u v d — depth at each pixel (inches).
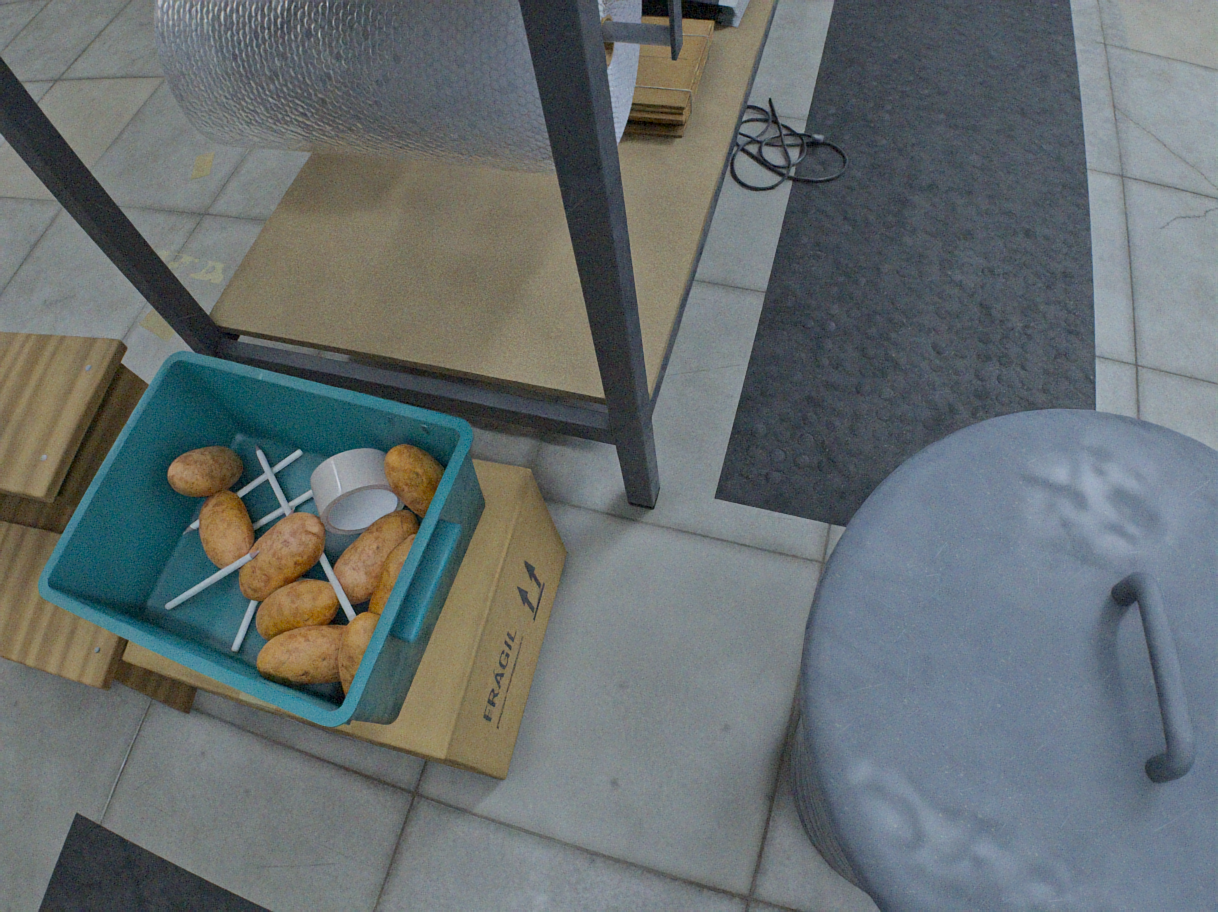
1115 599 18.23
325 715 25.27
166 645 26.95
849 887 35.40
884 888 16.76
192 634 33.21
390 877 37.68
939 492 20.58
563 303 41.50
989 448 21.04
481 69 28.30
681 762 38.96
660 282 41.47
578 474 46.91
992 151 55.43
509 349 40.51
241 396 34.06
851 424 46.35
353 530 34.00
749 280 52.12
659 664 41.34
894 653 18.73
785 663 40.65
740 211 55.01
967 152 55.58
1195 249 49.90
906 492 20.77
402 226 45.48
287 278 44.68
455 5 27.41
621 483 46.35
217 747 41.51
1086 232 51.28
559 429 40.06
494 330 41.18
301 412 33.29
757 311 50.90
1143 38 60.80
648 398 36.79
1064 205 52.48
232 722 42.11
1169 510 19.34
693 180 44.66
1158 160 53.96
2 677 44.64
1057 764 16.82
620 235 26.21
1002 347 47.69
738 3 50.70
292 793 40.03
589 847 37.53
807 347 49.12
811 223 53.69
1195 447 20.42
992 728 17.45
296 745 41.20
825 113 58.75
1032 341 47.67
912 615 19.06
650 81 46.34
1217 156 53.75
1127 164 53.99
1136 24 61.77
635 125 46.98
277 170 62.86
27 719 43.21
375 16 28.30
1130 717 16.97
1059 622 18.22
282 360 42.81
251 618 33.05
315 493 32.33
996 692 17.78
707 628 41.94
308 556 31.82
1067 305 48.60
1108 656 17.67
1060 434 20.98
